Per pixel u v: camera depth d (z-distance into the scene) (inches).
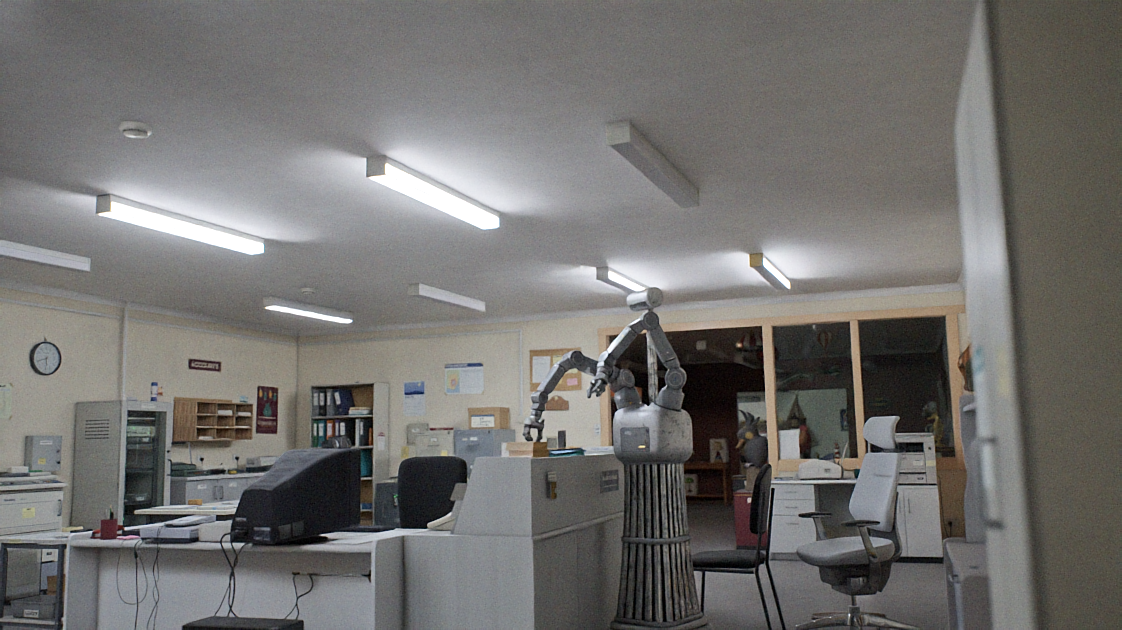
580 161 191.09
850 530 359.98
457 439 394.81
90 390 338.53
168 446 343.50
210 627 152.03
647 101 158.15
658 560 185.13
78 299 335.73
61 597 185.36
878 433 211.56
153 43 131.73
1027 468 56.07
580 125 169.42
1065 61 57.84
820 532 216.89
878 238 271.23
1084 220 56.47
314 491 169.41
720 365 661.06
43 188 202.56
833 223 251.06
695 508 616.20
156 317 371.28
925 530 327.75
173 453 375.39
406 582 168.68
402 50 135.77
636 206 228.58
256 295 349.01
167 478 342.04
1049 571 55.01
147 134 165.08
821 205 231.35
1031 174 57.79
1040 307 56.77
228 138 172.54
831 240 272.65
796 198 224.10
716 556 205.61
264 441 429.88
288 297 355.14
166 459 342.16
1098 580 54.10
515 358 416.99
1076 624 54.23
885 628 211.70
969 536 158.81
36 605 188.09
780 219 245.23
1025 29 58.86
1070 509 55.00
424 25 127.84
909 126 173.67
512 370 416.83
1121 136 56.29
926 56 141.78
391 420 435.27
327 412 431.47
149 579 186.00
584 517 190.17
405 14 124.47
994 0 60.20
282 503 164.50
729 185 211.43
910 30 132.58
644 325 189.87
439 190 203.42
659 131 173.59
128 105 155.09
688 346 571.03
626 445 191.08
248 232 247.53
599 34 131.79
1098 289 55.79
